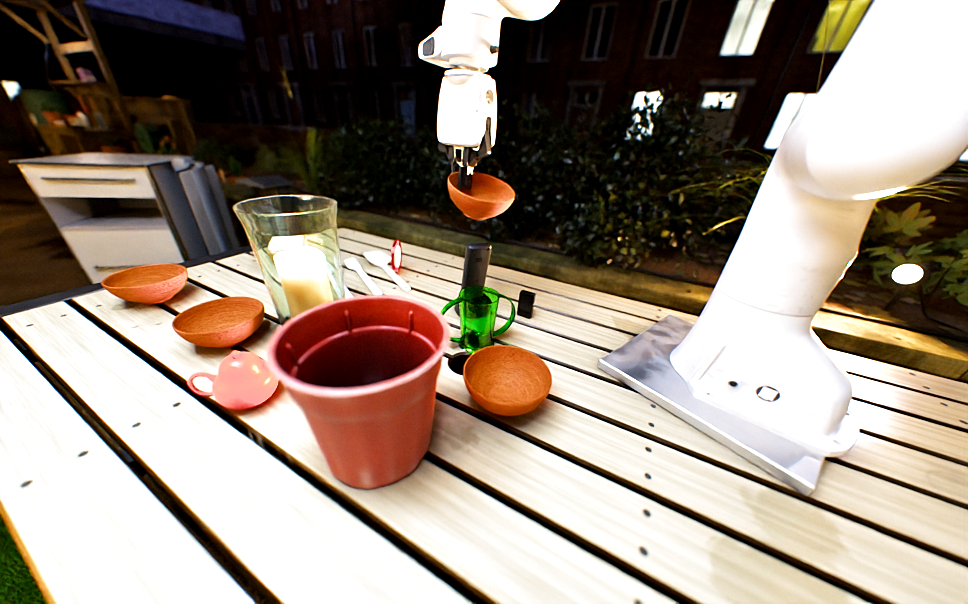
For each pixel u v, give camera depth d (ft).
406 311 1.226
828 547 1.004
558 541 0.979
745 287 1.332
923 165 0.822
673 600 0.877
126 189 4.556
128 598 0.812
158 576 0.854
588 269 3.811
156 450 1.168
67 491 1.028
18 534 0.920
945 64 0.783
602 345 1.916
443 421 1.357
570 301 2.400
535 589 0.873
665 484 1.160
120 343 1.689
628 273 3.694
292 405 1.386
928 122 0.781
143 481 1.075
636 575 0.933
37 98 13.280
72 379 1.447
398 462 1.047
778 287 1.248
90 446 1.169
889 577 0.943
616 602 0.858
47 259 8.191
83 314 1.919
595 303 2.397
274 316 1.996
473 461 1.201
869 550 1.005
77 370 1.498
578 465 1.244
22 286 6.927
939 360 2.569
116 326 1.815
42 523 0.946
